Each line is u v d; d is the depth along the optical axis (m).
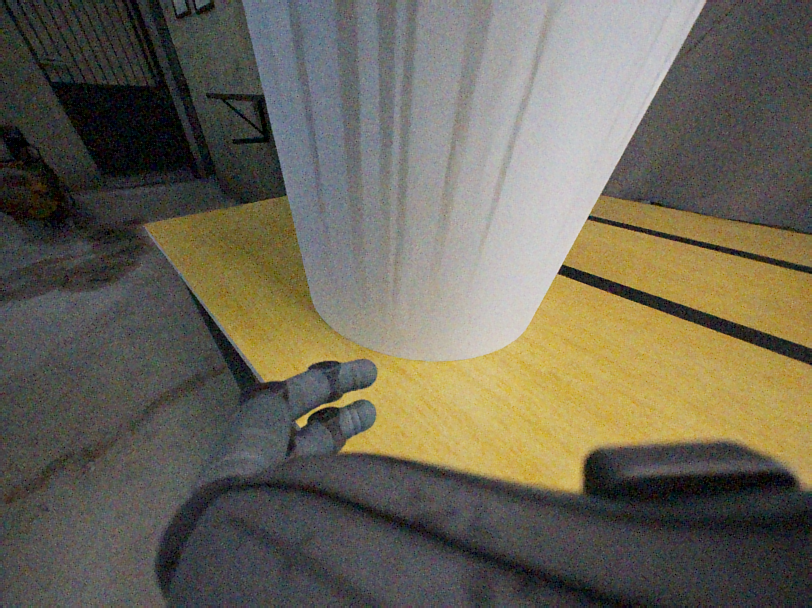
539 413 0.193
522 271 0.181
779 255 0.424
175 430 0.962
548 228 0.163
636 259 0.398
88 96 2.859
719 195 0.560
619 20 0.104
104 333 1.336
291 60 0.132
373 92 0.120
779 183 0.512
